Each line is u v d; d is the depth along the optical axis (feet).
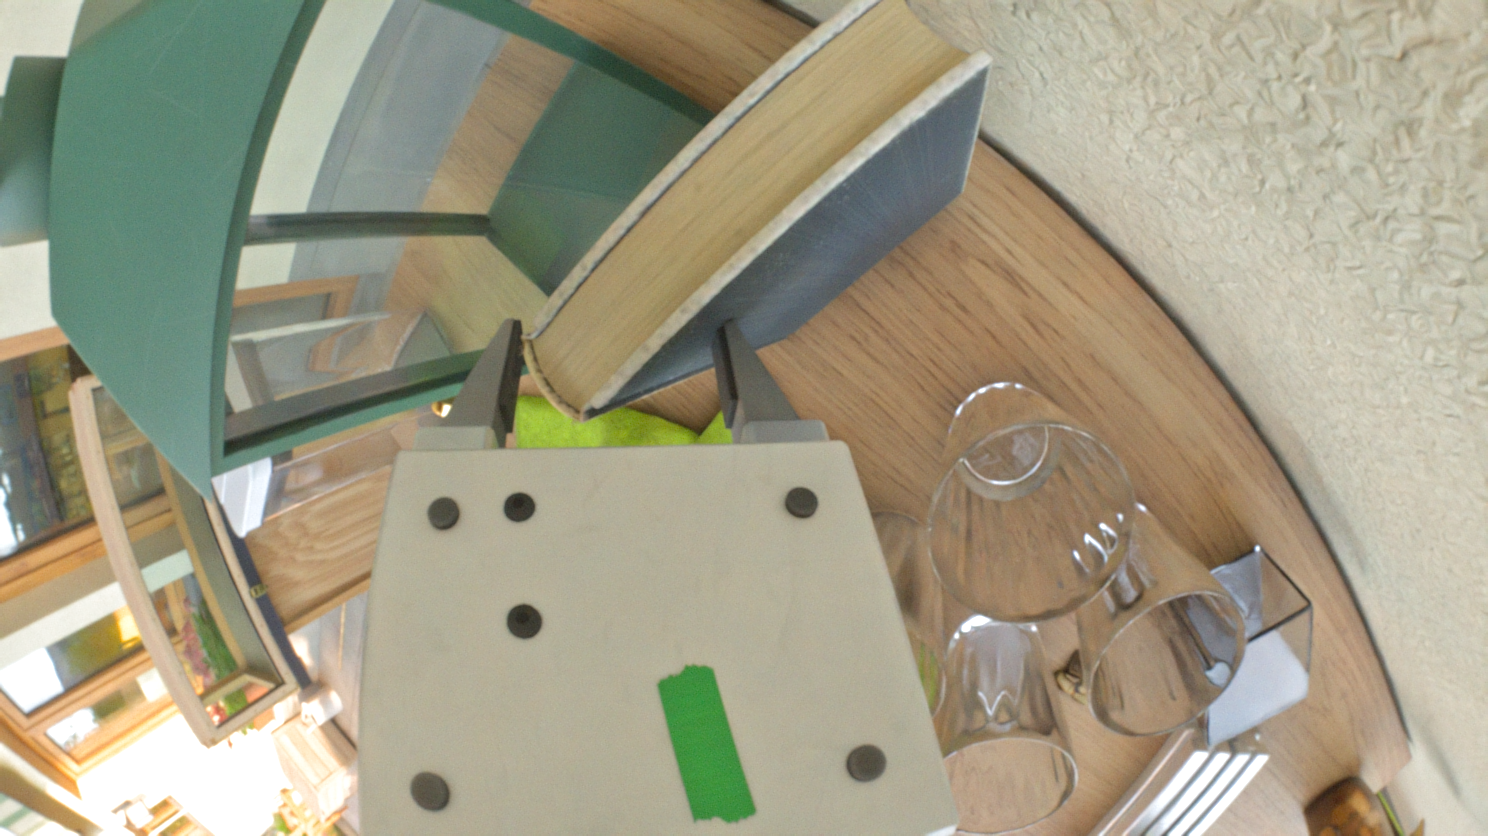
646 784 0.217
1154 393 0.864
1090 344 0.887
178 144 0.182
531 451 0.325
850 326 1.016
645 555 0.297
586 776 0.213
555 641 0.254
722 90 0.973
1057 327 0.900
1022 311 0.914
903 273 0.964
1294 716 0.845
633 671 0.253
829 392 1.057
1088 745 1.054
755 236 0.380
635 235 0.416
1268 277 0.417
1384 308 0.239
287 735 8.400
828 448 0.370
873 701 0.263
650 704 0.244
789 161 0.369
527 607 0.259
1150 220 0.611
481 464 0.312
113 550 1.774
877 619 0.295
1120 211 0.684
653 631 0.269
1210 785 0.845
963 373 0.973
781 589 0.298
